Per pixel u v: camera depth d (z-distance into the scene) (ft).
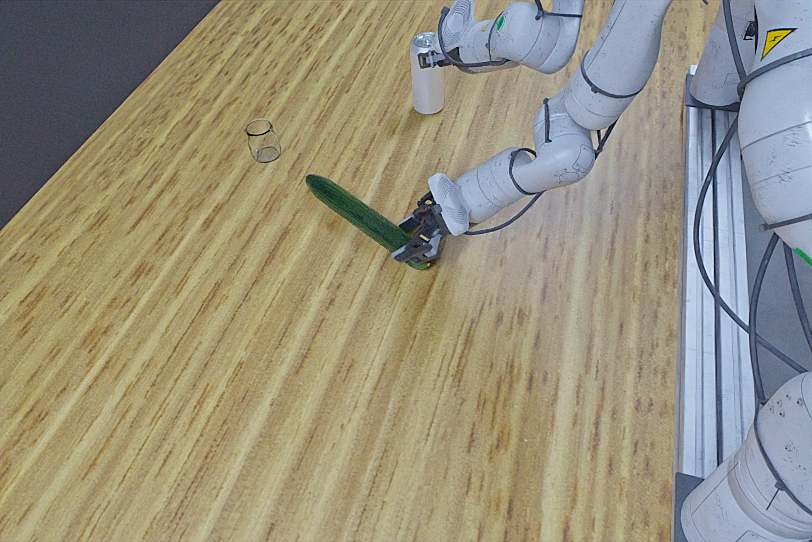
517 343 2.859
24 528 2.461
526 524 2.343
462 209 2.647
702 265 1.897
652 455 2.480
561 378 2.728
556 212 3.380
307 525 2.395
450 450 2.550
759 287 1.700
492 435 2.580
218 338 2.991
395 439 2.597
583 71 2.034
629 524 2.318
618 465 2.463
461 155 3.738
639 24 1.751
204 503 2.477
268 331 2.998
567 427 2.580
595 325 2.894
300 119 4.080
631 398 2.645
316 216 3.485
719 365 2.597
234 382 2.827
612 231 3.263
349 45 4.633
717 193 3.215
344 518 2.402
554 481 2.440
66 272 3.338
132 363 2.932
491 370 2.778
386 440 2.597
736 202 3.161
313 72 4.430
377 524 2.379
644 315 2.911
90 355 2.978
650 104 3.933
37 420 2.770
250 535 2.385
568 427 2.580
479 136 3.843
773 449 1.545
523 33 2.318
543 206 3.416
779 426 1.504
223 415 2.723
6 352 3.023
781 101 1.390
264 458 2.582
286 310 3.073
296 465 2.553
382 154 3.794
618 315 2.921
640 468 2.450
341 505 2.435
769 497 1.610
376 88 4.250
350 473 2.516
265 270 3.251
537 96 4.068
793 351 6.038
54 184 3.821
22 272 3.360
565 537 2.303
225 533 2.396
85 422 2.747
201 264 3.309
